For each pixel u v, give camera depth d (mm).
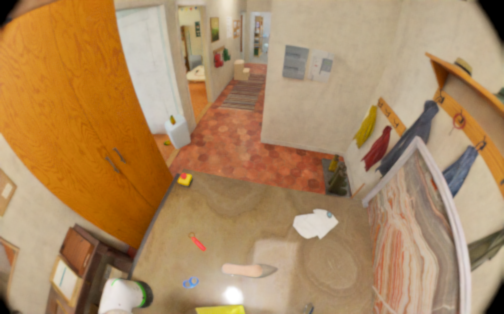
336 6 1007
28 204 386
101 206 763
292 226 862
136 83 1961
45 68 264
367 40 1161
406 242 478
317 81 1708
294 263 723
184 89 2220
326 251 755
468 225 309
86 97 557
